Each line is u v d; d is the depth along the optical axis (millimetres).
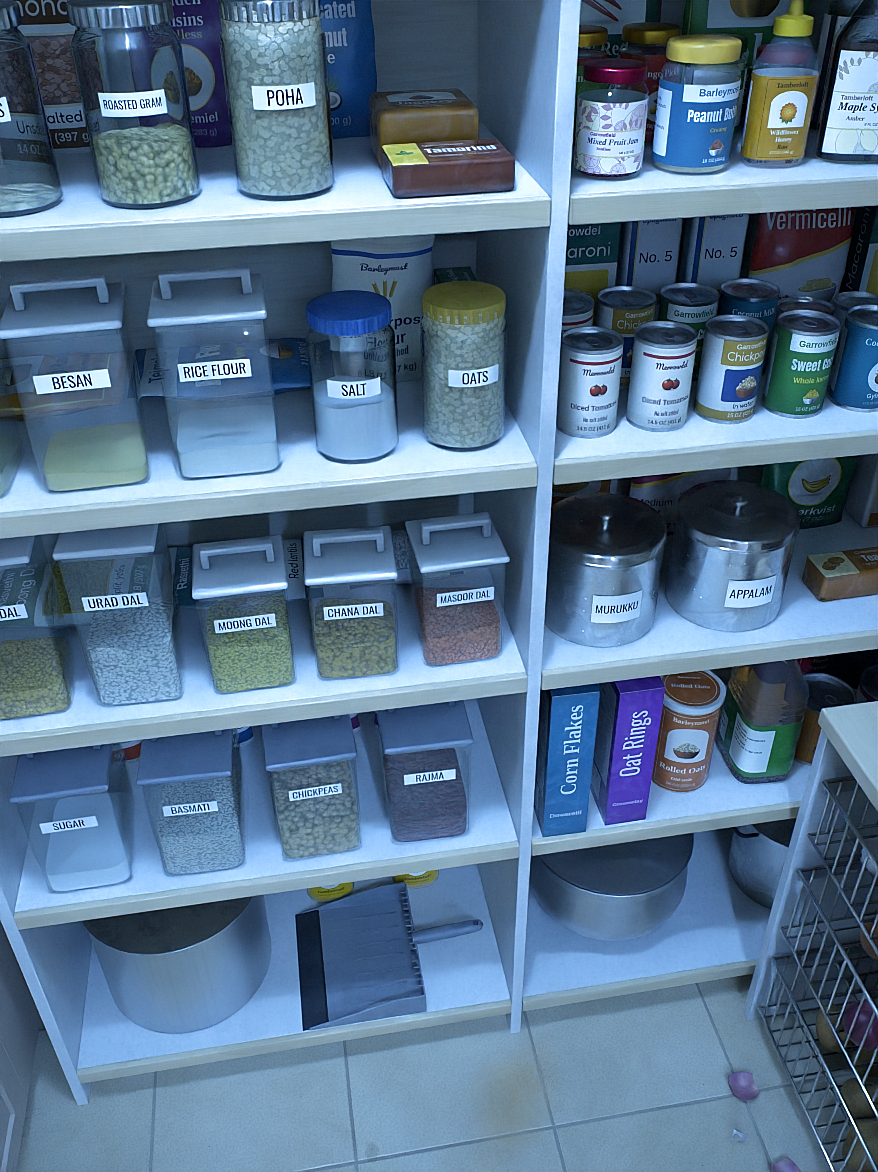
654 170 1103
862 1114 1652
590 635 1421
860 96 1069
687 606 1466
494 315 1144
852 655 1821
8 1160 1576
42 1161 1719
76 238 970
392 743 1472
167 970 1681
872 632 1453
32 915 1493
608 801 1584
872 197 1078
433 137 1090
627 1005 1935
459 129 1091
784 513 1422
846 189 1068
